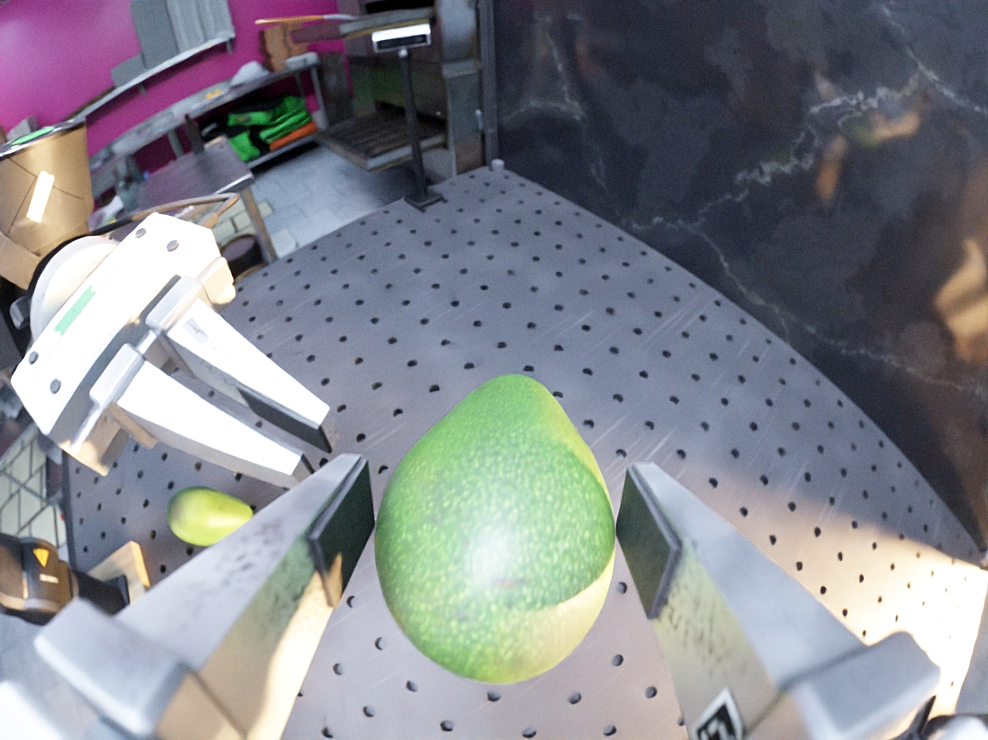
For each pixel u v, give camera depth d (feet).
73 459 1.359
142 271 0.367
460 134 6.135
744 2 0.870
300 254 2.211
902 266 0.941
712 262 1.812
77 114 5.144
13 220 0.239
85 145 0.317
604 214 2.251
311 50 9.485
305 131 9.683
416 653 0.992
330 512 0.231
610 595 1.077
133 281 0.357
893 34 0.476
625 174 1.954
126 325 0.334
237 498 1.301
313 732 0.798
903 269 0.942
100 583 0.855
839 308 1.304
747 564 0.165
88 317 0.318
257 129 9.563
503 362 1.649
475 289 1.925
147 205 3.368
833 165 1.020
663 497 0.245
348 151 6.050
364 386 1.604
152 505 1.255
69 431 0.272
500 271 2.001
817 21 0.693
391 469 1.379
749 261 1.622
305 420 0.345
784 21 0.802
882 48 0.550
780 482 1.235
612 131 1.844
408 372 1.638
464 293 1.911
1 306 0.282
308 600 0.197
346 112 10.558
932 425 1.000
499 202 2.426
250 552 0.173
